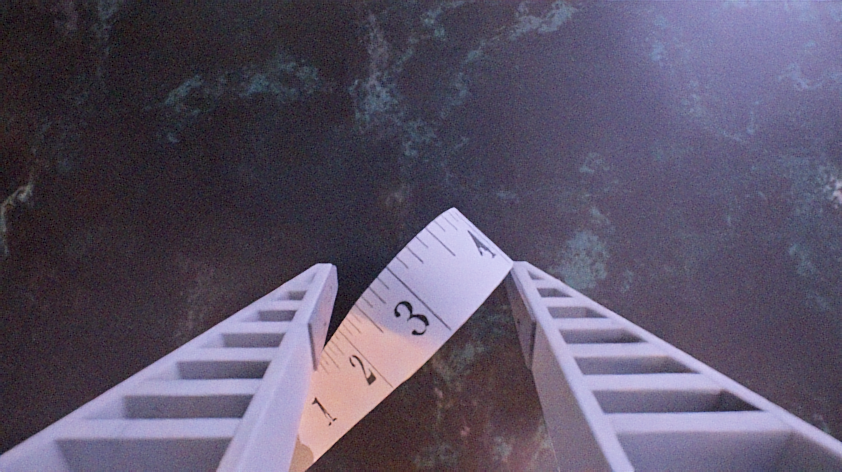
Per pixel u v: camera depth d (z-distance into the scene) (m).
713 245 0.142
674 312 0.138
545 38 0.157
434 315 0.100
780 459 0.070
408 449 0.132
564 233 0.143
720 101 0.151
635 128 0.150
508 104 0.153
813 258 0.140
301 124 0.153
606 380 0.078
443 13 0.160
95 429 0.069
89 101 0.156
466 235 0.108
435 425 0.133
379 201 0.147
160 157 0.152
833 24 0.156
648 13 0.158
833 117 0.149
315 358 0.102
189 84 0.157
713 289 0.139
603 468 0.063
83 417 0.071
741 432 0.067
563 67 0.155
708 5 0.158
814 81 0.152
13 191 0.150
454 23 0.159
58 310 0.142
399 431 0.133
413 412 0.134
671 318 0.137
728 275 0.140
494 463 0.131
